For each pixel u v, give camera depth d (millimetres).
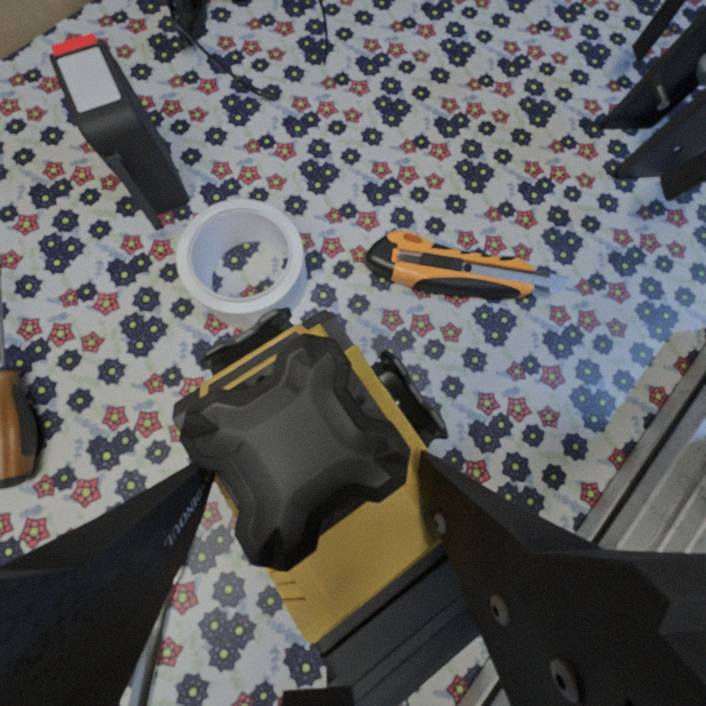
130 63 343
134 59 344
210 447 97
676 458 245
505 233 322
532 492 274
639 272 320
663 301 314
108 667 69
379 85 351
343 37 362
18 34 522
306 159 329
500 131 346
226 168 323
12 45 525
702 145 302
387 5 374
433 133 342
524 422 286
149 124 265
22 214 304
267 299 250
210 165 323
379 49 361
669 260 324
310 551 94
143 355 283
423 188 328
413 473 125
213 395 101
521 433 284
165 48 349
